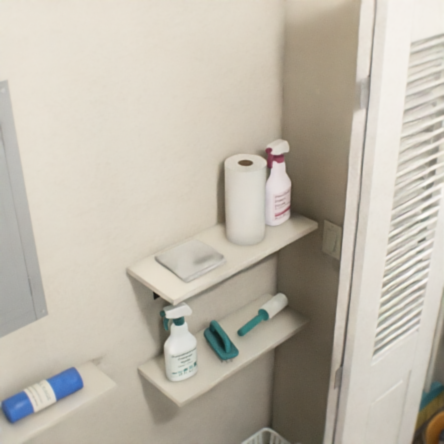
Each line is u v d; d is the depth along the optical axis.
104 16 1.548
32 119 1.523
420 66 1.564
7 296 1.640
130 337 2.000
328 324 2.273
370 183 1.512
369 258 1.623
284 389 2.597
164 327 1.927
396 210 1.619
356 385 1.837
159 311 2.042
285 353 2.510
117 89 1.648
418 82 1.575
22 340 1.734
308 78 1.956
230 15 1.800
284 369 2.550
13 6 1.393
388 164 1.523
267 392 2.629
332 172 2.018
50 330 1.785
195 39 1.752
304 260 2.250
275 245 1.964
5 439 1.670
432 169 1.657
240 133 1.993
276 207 2.021
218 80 1.858
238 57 1.876
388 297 1.879
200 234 2.021
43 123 1.546
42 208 1.629
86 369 1.886
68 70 1.538
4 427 1.704
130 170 1.769
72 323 1.828
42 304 1.730
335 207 2.059
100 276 1.834
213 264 1.871
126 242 1.852
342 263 1.668
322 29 1.854
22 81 1.472
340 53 1.838
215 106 1.887
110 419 2.074
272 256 2.320
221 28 1.796
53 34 1.479
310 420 2.543
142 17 1.618
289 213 2.085
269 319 2.232
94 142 1.661
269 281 2.363
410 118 1.513
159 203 1.881
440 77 1.639
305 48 1.924
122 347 1.993
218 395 2.414
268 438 2.773
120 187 1.767
